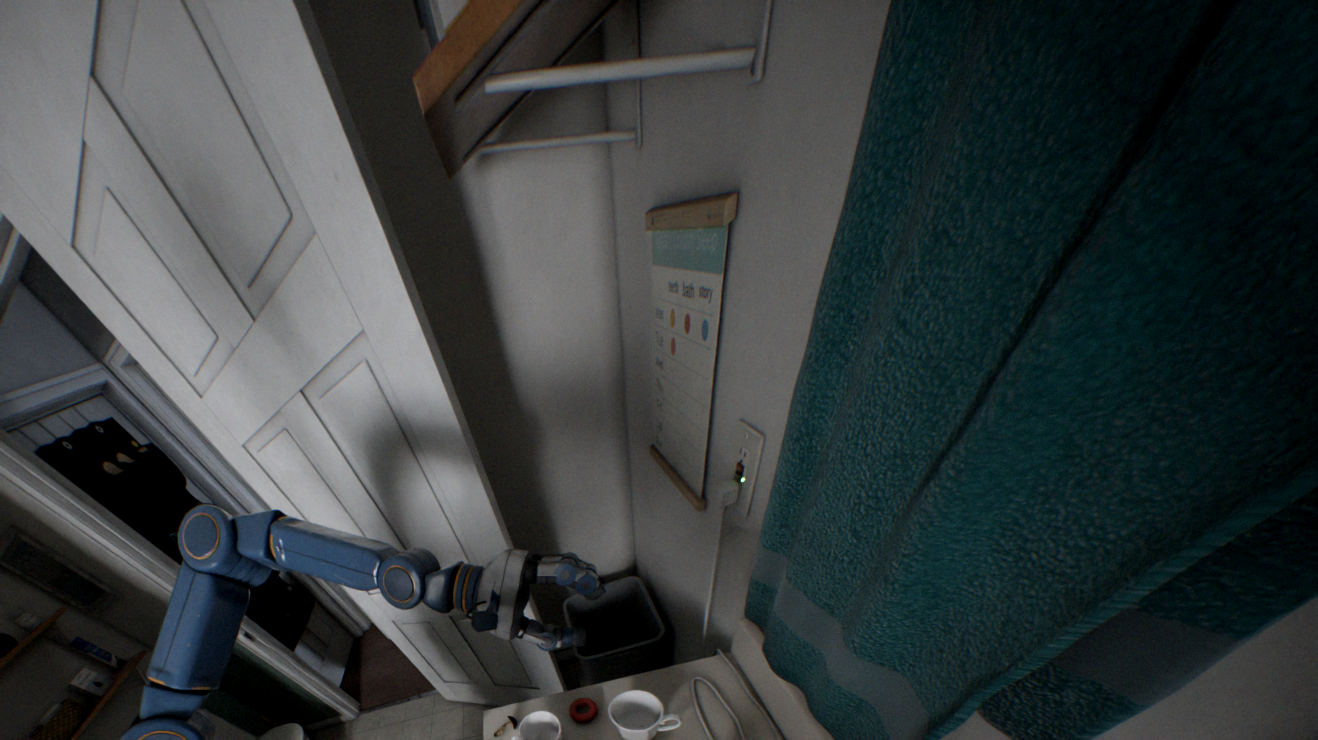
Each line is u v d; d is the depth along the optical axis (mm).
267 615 2318
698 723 585
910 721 219
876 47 218
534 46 354
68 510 1265
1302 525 99
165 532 1839
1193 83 81
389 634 1622
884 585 197
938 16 126
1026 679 173
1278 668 143
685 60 296
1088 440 118
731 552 569
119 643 1805
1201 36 86
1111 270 98
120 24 438
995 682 159
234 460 1021
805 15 253
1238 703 154
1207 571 115
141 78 465
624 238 658
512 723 743
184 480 1941
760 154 320
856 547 217
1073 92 103
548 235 709
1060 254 115
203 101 462
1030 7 103
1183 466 103
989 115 117
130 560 1426
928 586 180
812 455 241
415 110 606
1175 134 84
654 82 446
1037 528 138
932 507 159
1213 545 98
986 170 122
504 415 963
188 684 498
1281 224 81
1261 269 85
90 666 1677
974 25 120
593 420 963
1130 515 115
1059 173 110
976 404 144
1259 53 74
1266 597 109
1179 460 103
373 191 481
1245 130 79
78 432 1589
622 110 542
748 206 350
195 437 1964
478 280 763
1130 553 116
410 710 2226
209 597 471
